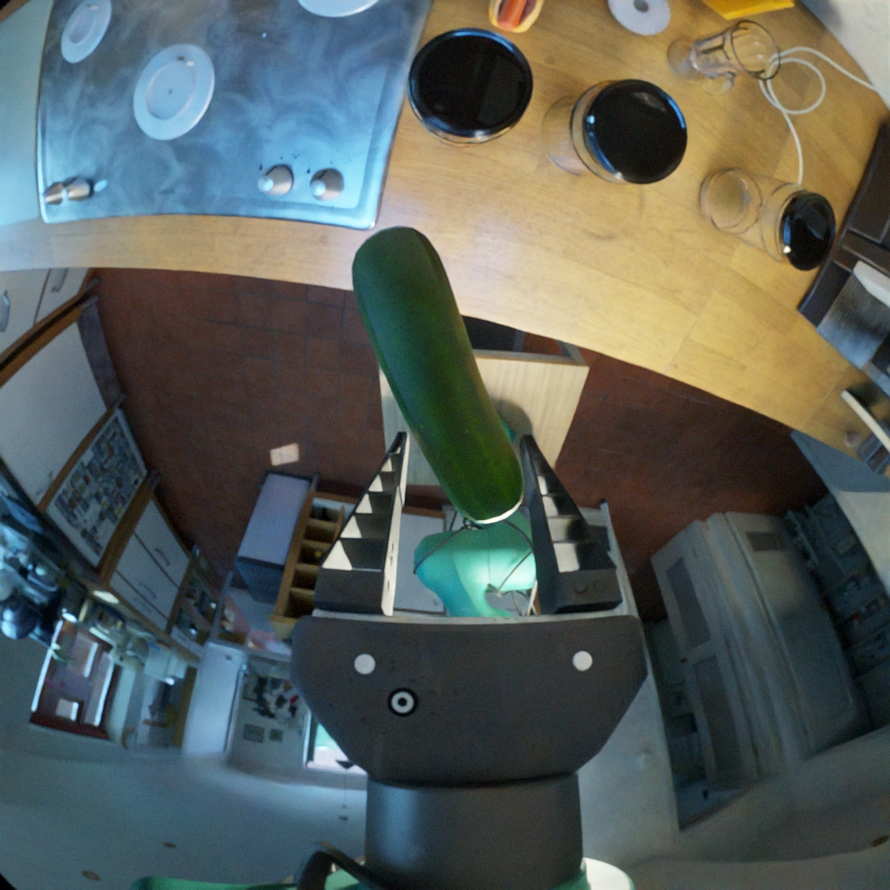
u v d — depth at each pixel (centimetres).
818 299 38.6
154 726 236.6
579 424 179.5
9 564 99.9
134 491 174.5
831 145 22.7
